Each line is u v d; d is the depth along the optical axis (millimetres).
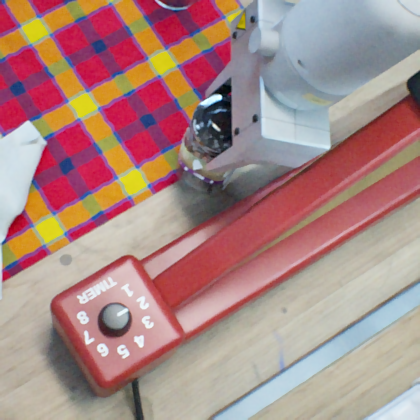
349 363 437
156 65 965
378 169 906
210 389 884
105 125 941
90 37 965
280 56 679
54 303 790
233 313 882
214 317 851
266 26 729
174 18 982
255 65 724
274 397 871
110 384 779
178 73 966
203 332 874
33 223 905
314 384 432
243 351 898
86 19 970
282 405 428
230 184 942
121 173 929
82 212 914
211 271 797
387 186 906
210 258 797
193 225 925
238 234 788
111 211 918
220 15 990
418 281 939
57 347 877
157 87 959
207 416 877
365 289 929
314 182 766
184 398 879
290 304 916
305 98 690
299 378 879
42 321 882
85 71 954
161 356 796
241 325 904
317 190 765
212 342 896
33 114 934
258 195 887
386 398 435
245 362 895
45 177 919
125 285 799
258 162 762
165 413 873
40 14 965
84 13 971
